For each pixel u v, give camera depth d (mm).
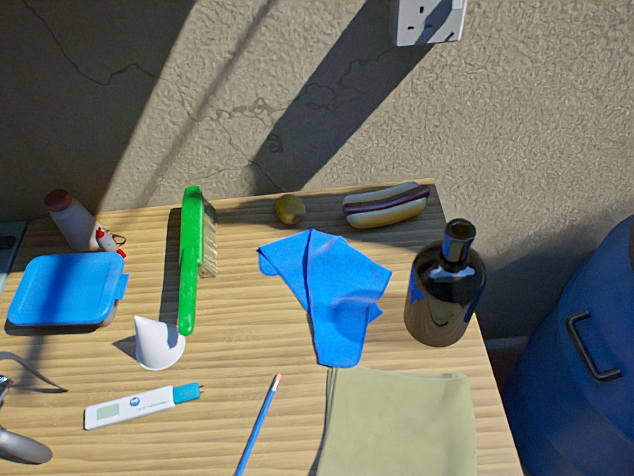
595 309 789
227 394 617
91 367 654
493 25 611
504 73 673
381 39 616
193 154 755
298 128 728
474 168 830
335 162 794
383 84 674
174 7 562
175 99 668
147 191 817
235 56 621
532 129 764
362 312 659
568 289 953
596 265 823
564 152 813
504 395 1306
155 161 761
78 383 641
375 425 575
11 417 619
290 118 711
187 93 662
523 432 1168
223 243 769
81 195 812
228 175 800
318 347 640
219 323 681
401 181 823
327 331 656
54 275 697
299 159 782
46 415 617
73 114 675
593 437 893
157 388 629
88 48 595
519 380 1178
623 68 679
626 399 759
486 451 552
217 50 612
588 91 709
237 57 622
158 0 553
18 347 681
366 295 685
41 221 830
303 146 759
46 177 771
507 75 676
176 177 795
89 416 598
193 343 665
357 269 711
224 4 563
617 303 746
